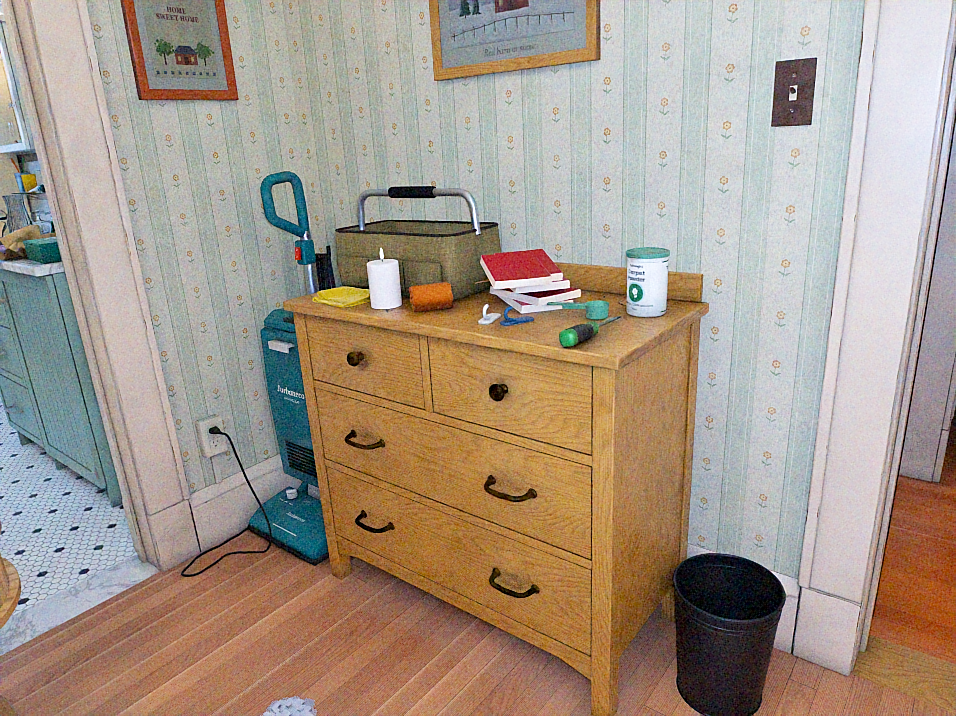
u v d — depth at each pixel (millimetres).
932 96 1037
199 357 1899
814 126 1169
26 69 1508
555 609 1326
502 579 1400
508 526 1343
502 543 1369
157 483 1837
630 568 1293
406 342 1378
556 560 1286
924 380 2065
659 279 1245
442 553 1504
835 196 1180
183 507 1907
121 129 1633
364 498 1637
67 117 1518
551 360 1156
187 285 1836
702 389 1448
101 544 2046
